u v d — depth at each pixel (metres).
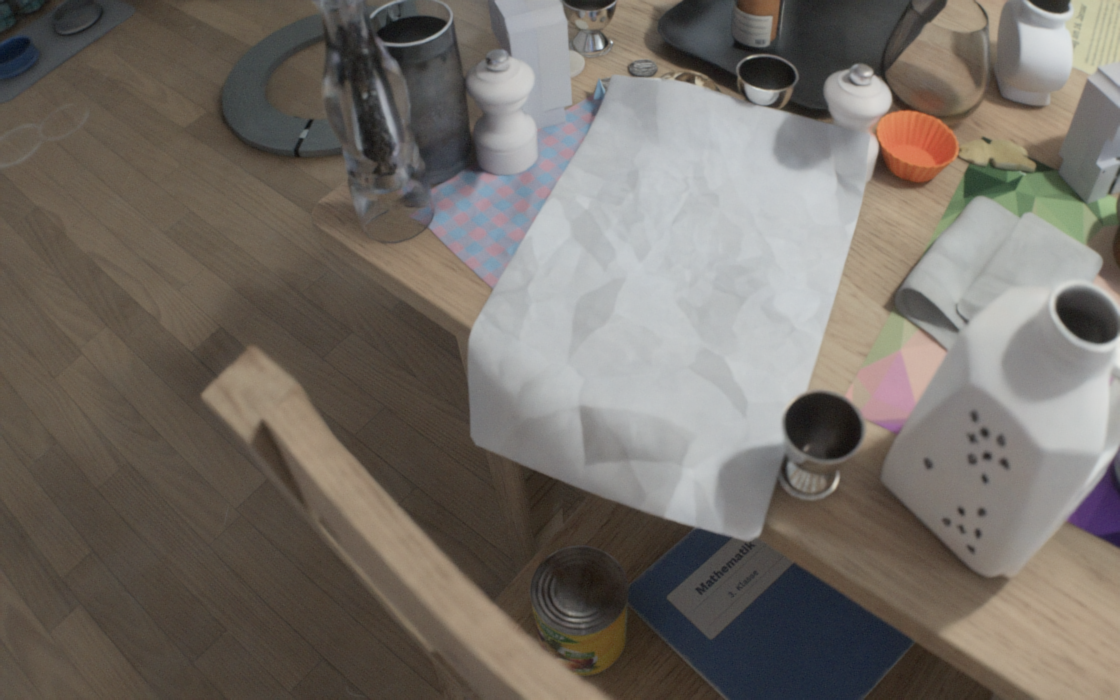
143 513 1.422
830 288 0.680
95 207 1.850
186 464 1.475
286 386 0.426
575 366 0.646
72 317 1.671
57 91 2.118
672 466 0.601
